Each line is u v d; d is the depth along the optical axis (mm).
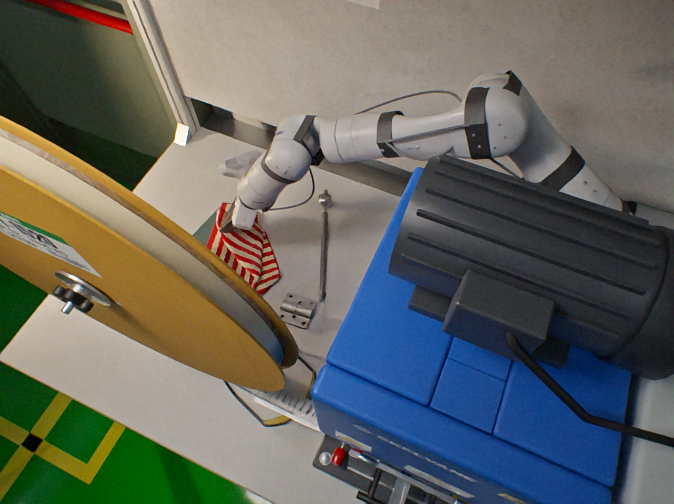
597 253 407
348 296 1083
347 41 858
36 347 1030
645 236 416
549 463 453
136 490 1668
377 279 548
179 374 1000
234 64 1033
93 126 2023
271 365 557
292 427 946
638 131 764
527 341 407
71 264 565
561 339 454
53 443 1745
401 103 924
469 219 428
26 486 1677
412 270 463
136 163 2140
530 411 475
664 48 648
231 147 1302
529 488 442
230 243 1088
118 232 412
